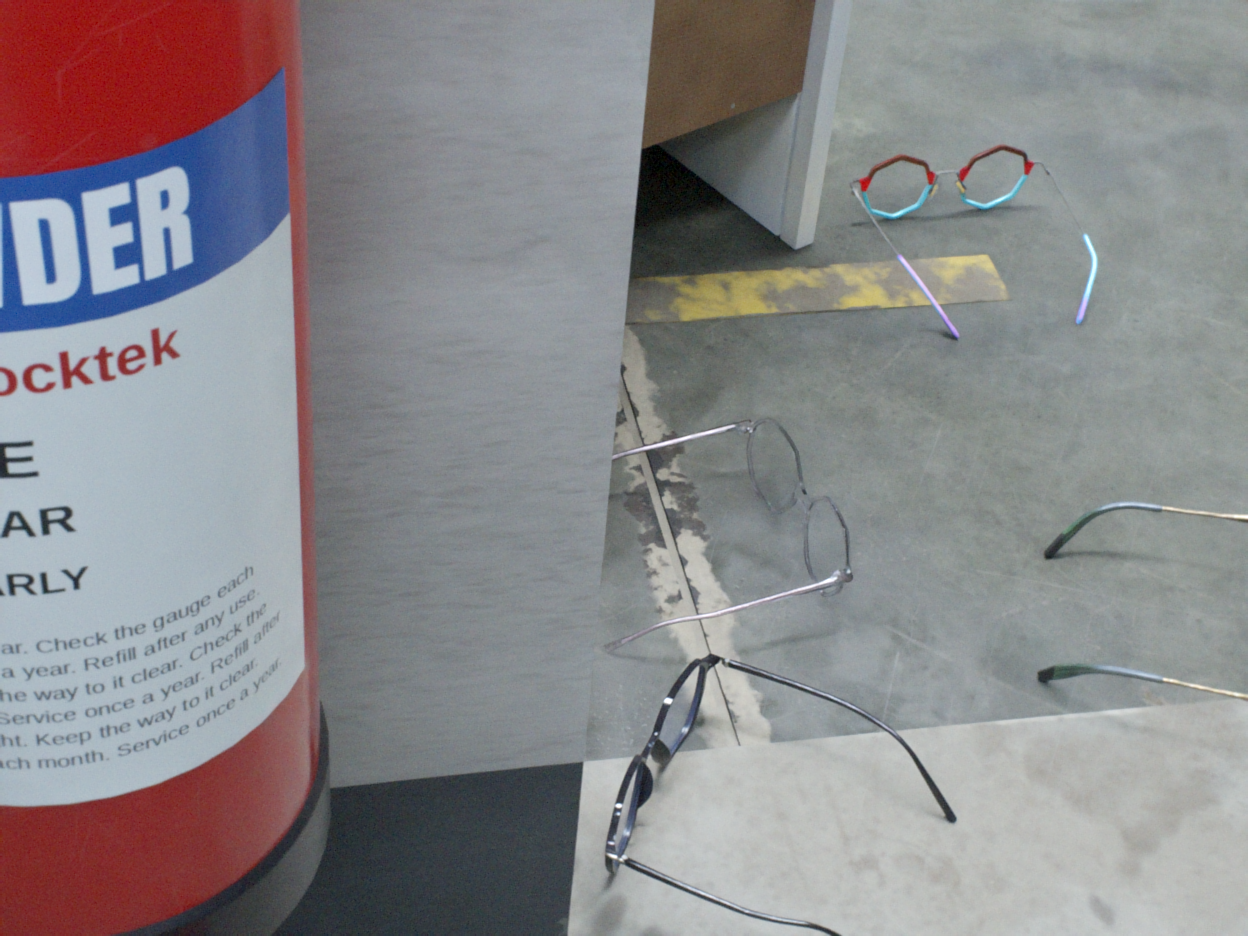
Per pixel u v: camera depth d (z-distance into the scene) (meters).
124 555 0.541
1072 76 1.638
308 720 0.656
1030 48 1.665
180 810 0.612
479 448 0.780
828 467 1.276
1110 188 1.525
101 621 0.552
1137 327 1.403
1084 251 1.464
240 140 0.495
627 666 1.142
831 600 1.191
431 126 0.688
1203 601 1.212
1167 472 1.294
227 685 0.594
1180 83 1.639
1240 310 1.424
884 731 1.120
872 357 1.360
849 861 1.054
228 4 0.472
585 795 1.074
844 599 1.192
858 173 1.518
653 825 1.062
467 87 0.681
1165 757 1.121
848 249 1.448
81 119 0.460
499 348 0.751
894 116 1.579
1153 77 1.644
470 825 0.917
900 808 1.082
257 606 0.588
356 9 0.656
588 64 0.684
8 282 0.479
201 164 0.487
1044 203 1.505
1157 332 1.400
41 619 0.545
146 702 0.577
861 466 1.279
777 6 1.318
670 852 1.050
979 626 1.184
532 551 0.819
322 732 0.696
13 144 0.458
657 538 1.219
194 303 0.507
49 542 0.530
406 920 0.950
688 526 1.229
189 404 0.524
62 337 0.492
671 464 1.268
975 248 1.458
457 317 0.739
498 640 0.847
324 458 0.769
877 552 1.223
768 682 1.141
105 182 0.472
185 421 0.526
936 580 1.209
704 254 1.432
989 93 1.612
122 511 0.532
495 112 0.689
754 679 1.142
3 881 0.612
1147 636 1.187
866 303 1.402
